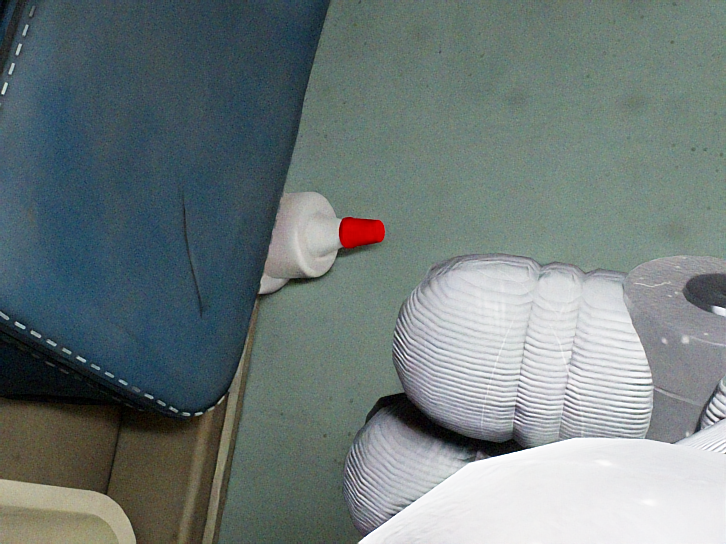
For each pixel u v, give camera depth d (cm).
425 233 46.8
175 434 47.7
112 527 36.1
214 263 36.3
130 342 33.1
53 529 37.1
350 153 50.0
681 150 42.6
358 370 46.3
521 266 9.1
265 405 48.0
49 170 30.7
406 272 46.7
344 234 41.5
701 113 42.7
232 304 36.9
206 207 36.2
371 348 46.4
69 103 31.4
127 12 33.5
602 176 43.8
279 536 45.7
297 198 42.0
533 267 9.2
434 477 9.9
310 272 42.2
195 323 35.4
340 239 41.6
